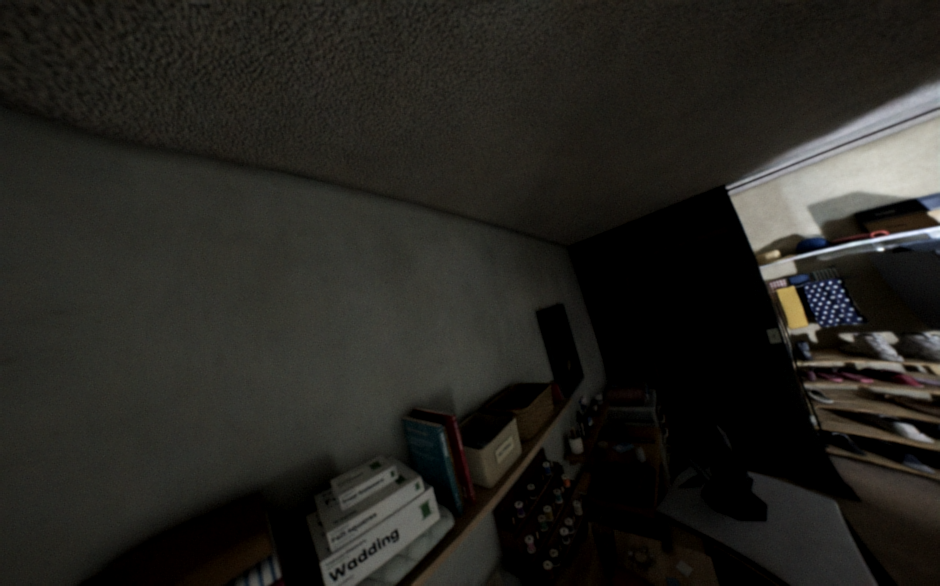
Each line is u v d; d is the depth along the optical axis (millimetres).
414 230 903
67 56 266
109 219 338
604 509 1041
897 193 1266
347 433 537
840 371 1332
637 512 905
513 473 597
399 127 564
